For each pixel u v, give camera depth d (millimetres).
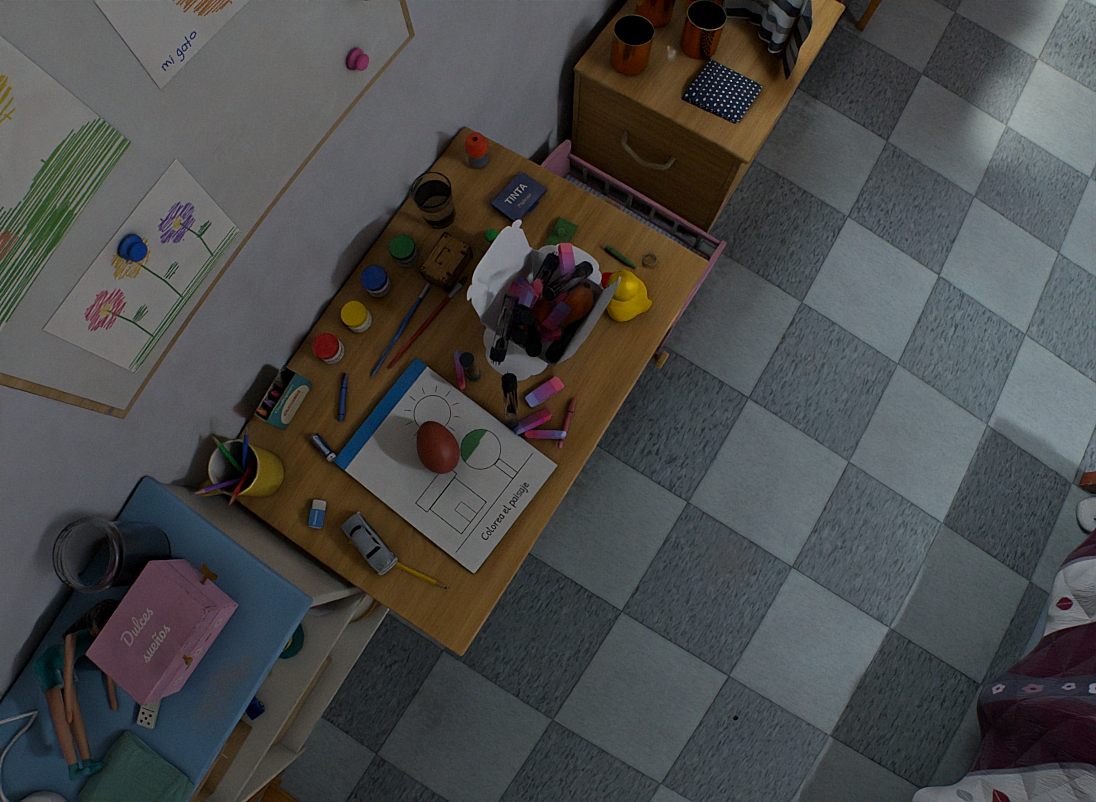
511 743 1444
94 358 601
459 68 949
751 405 1578
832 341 1606
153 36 463
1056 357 1604
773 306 1621
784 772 1432
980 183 1690
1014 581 1505
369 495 962
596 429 979
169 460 844
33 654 755
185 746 738
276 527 953
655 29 1284
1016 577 1506
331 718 1450
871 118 1720
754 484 1546
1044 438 1567
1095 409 1581
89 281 544
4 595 665
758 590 1504
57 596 756
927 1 1797
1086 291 1638
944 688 1462
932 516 1534
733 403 1578
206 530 784
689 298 1409
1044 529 1527
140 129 504
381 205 993
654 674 1472
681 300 1013
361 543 913
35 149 431
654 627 1490
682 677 1471
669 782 1429
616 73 1263
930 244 1655
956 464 1555
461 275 1019
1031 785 1161
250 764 1059
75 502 702
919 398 1583
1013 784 1201
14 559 652
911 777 1426
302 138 708
